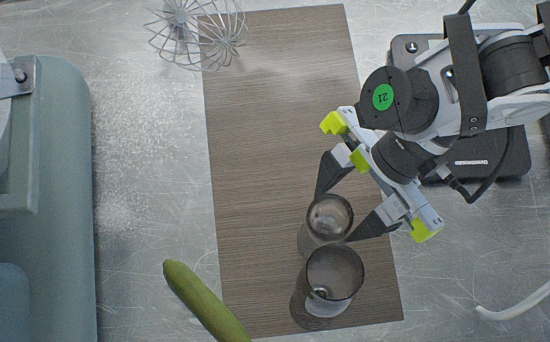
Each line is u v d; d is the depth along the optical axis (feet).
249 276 2.442
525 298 2.416
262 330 2.366
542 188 2.585
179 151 2.636
